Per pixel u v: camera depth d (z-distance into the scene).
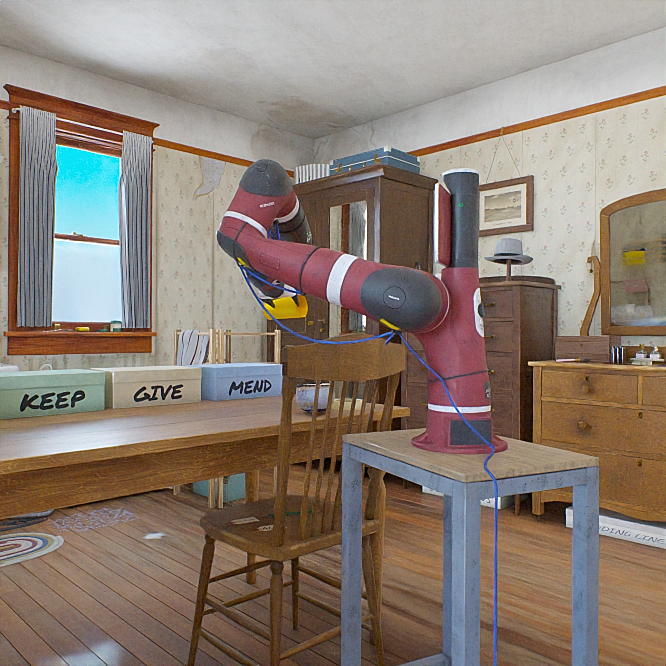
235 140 4.676
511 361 3.372
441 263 1.305
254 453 1.615
